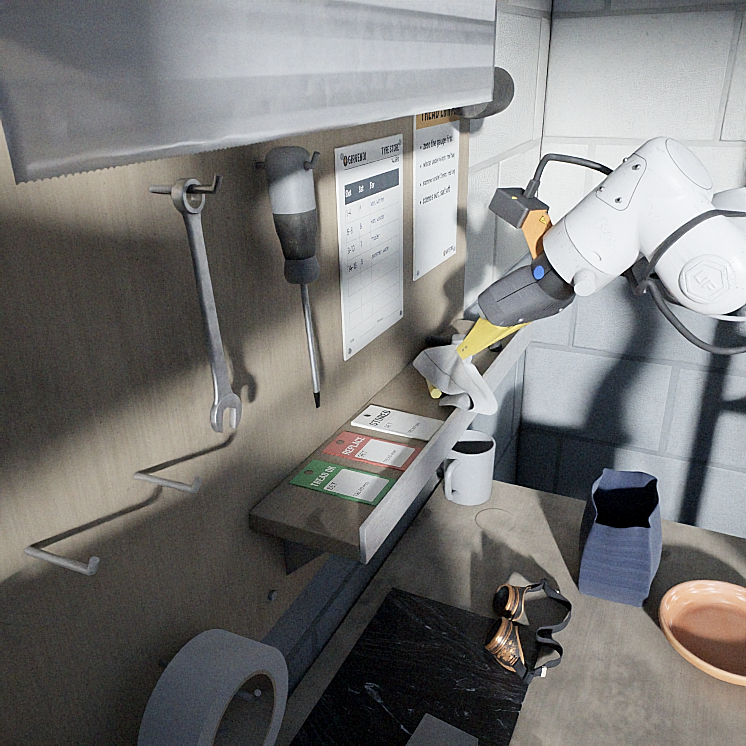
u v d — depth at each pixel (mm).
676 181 542
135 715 502
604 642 825
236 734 539
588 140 1380
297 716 740
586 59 1325
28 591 397
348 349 710
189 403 499
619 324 1492
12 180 346
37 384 379
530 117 1306
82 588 434
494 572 942
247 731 539
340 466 655
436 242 890
